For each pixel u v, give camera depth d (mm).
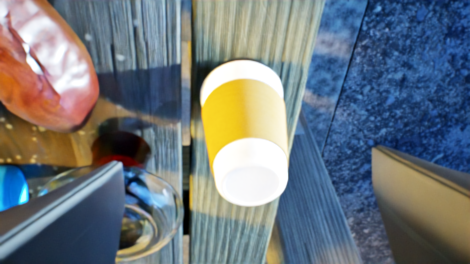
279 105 280
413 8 927
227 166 237
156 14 283
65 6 272
